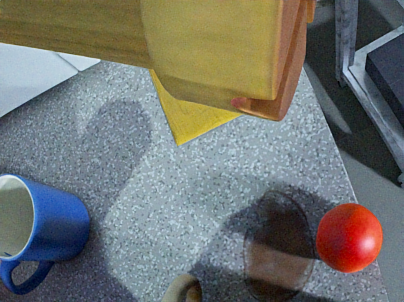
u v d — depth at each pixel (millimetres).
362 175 1210
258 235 367
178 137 408
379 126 1093
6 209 379
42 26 58
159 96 425
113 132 431
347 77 1148
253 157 385
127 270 393
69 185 432
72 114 452
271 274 356
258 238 366
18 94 438
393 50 1015
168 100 420
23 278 424
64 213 368
